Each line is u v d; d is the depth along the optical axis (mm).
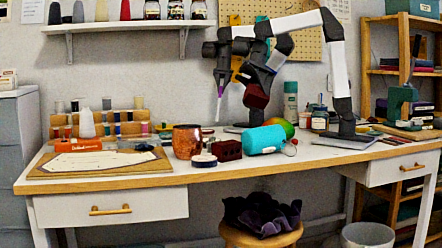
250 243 1151
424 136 1217
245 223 1205
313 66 1748
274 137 1107
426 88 1999
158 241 1659
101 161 1014
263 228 1135
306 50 1699
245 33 1439
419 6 1511
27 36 1370
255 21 1609
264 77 1194
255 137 1083
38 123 1364
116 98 1516
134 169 945
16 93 1037
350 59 1804
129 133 1412
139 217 934
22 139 1082
